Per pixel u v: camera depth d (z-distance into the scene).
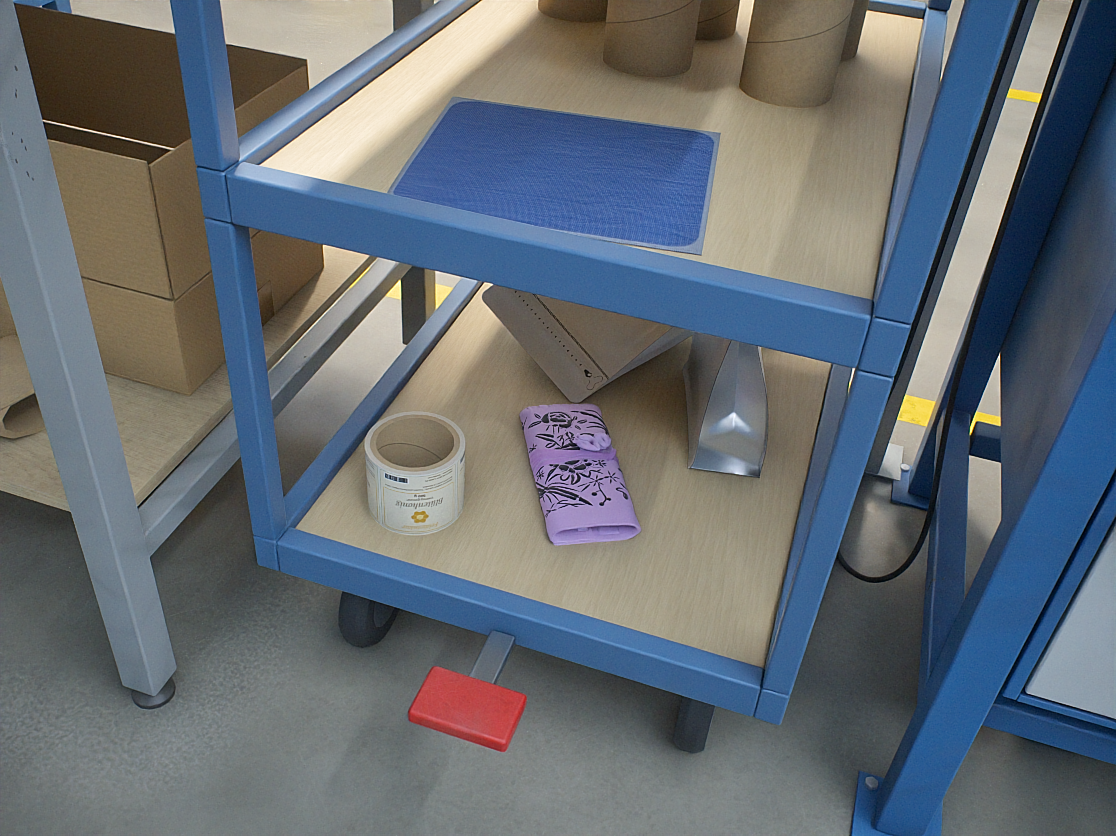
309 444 1.448
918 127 0.930
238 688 1.128
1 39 0.686
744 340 0.715
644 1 0.973
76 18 1.269
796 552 1.044
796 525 1.091
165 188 1.012
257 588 1.239
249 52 1.221
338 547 1.008
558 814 1.037
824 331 0.691
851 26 1.067
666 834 1.028
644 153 0.874
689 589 1.012
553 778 1.068
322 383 1.558
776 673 0.893
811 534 0.794
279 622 1.202
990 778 1.102
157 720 1.091
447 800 1.041
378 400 1.191
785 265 0.745
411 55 1.020
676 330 1.298
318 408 1.511
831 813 1.058
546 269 0.732
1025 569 0.802
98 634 1.172
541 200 0.795
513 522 1.068
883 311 0.670
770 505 1.114
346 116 0.897
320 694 1.129
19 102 0.714
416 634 1.201
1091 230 0.991
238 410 0.917
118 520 0.943
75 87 1.330
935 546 1.145
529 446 1.140
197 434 1.101
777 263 0.747
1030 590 0.812
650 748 1.103
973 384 1.315
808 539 0.798
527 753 1.089
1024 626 0.834
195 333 1.123
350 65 0.956
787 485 1.141
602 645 0.943
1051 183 1.147
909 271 0.649
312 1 2.911
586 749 1.097
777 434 1.209
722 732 1.125
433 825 1.020
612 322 1.253
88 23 1.268
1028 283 1.229
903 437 1.548
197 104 0.745
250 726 1.092
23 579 1.227
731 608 0.997
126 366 1.147
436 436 1.073
